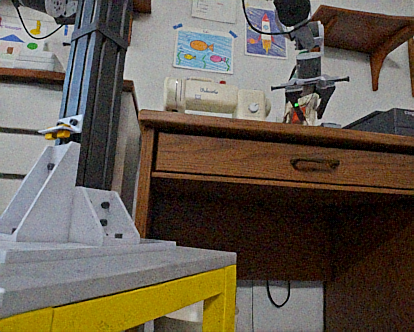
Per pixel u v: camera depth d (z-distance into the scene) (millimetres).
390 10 1542
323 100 688
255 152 646
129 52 1289
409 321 789
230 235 1130
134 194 1179
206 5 1385
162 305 274
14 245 273
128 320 236
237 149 641
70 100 412
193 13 1362
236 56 1359
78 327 196
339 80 666
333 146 706
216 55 1345
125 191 880
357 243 1016
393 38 1310
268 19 1420
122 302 232
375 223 936
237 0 1417
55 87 813
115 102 436
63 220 353
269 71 1368
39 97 781
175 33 1337
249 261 1122
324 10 1191
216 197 1044
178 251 396
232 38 1373
